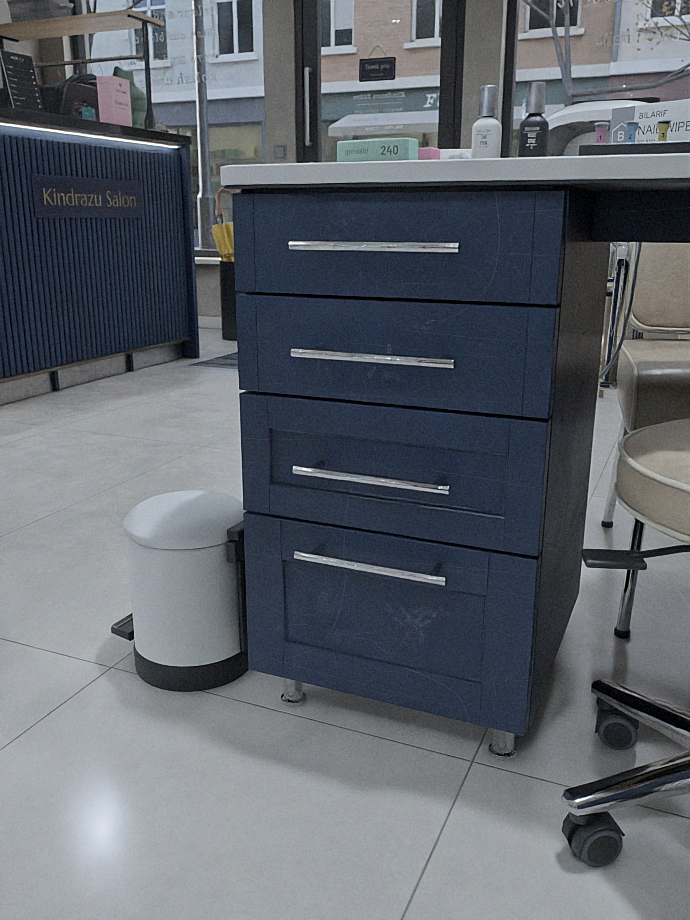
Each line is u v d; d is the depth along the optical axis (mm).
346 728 1170
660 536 1883
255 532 1111
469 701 1046
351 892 885
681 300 1621
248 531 1115
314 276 980
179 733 1158
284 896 880
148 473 2336
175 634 1233
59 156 3244
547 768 1086
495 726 1040
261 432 1066
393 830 975
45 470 2361
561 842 957
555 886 894
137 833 969
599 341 1279
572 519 1219
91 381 3648
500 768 1086
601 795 902
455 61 4394
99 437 2718
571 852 942
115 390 3459
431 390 958
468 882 899
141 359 3950
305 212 963
